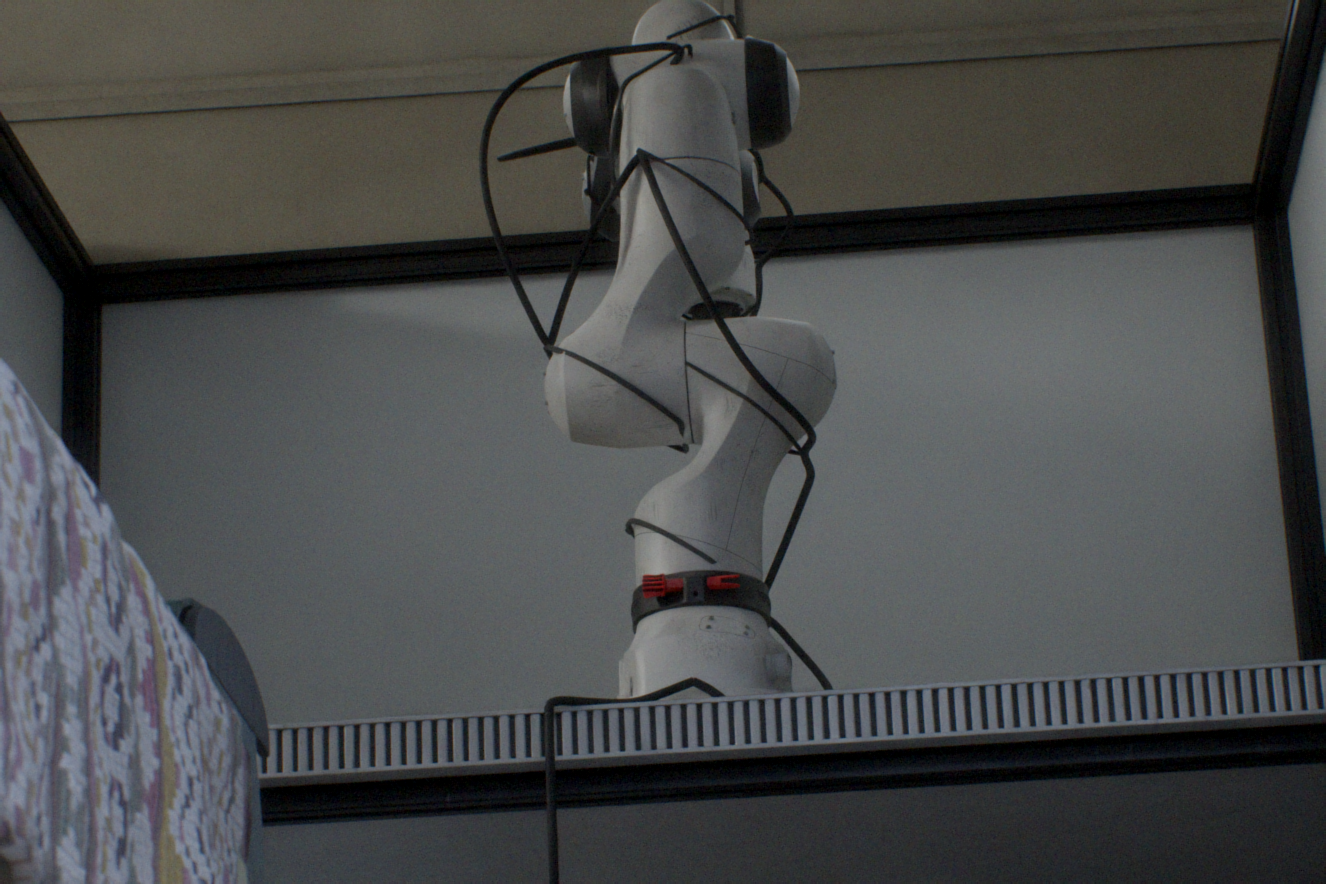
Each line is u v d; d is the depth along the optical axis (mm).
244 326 4301
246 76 4915
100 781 1198
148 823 1287
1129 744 2716
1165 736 2726
